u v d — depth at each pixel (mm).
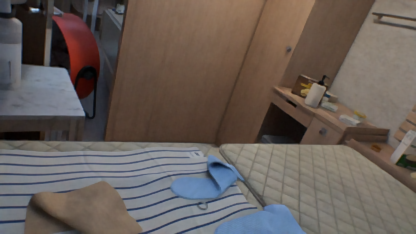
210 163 666
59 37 1868
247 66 2062
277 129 1989
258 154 888
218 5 1800
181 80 1966
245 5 1884
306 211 684
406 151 1194
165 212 531
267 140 1814
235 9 1867
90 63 1837
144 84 1857
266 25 1902
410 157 1205
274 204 660
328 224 665
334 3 1625
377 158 1153
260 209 639
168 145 772
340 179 902
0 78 767
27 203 455
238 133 2111
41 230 415
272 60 1832
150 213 517
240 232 535
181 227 509
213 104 2204
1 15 692
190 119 2180
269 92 1755
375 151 1312
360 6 1729
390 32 1609
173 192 585
